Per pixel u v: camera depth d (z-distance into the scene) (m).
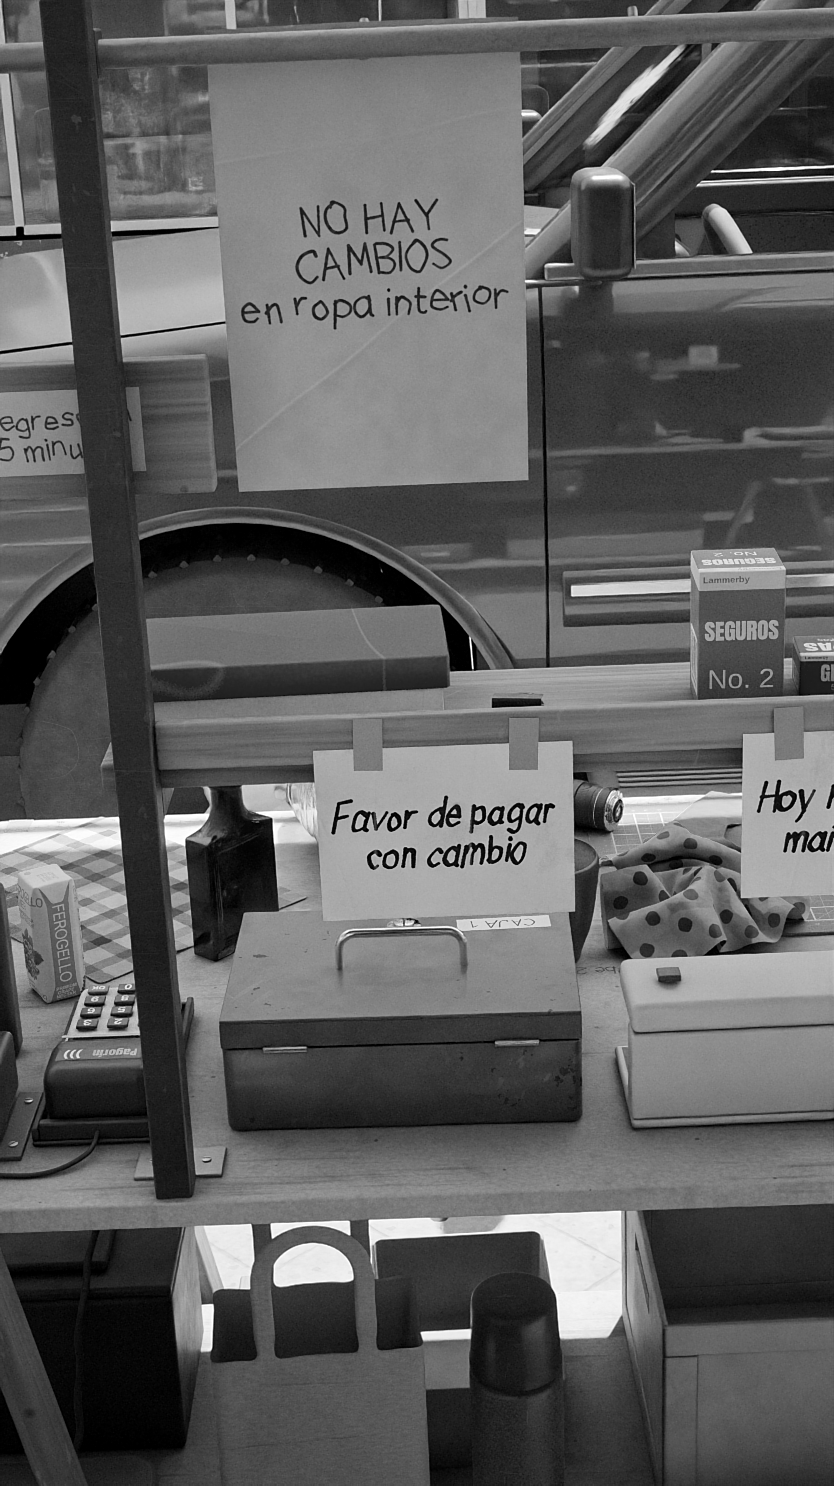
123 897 1.796
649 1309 1.760
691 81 2.890
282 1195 1.330
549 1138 1.384
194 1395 1.906
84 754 3.145
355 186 1.172
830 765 1.238
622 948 1.660
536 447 2.955
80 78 1.093
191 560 3.087
